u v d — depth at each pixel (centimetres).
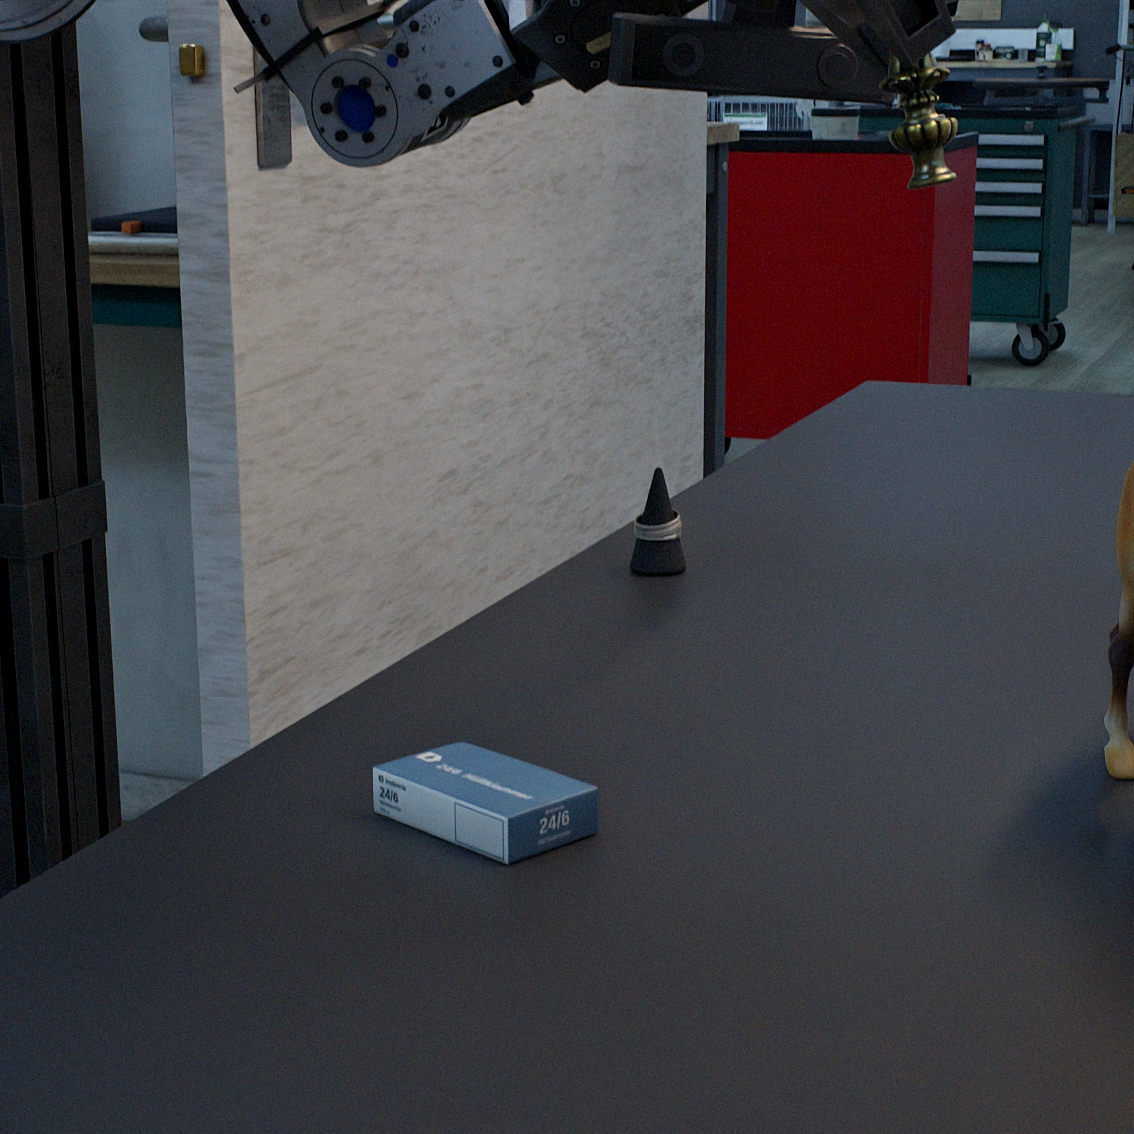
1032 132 657.4
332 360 155.7
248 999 55.9
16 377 94.6
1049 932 59.9
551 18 96.9
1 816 100.5
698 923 60.7
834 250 461.4
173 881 63.9
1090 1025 54.2
